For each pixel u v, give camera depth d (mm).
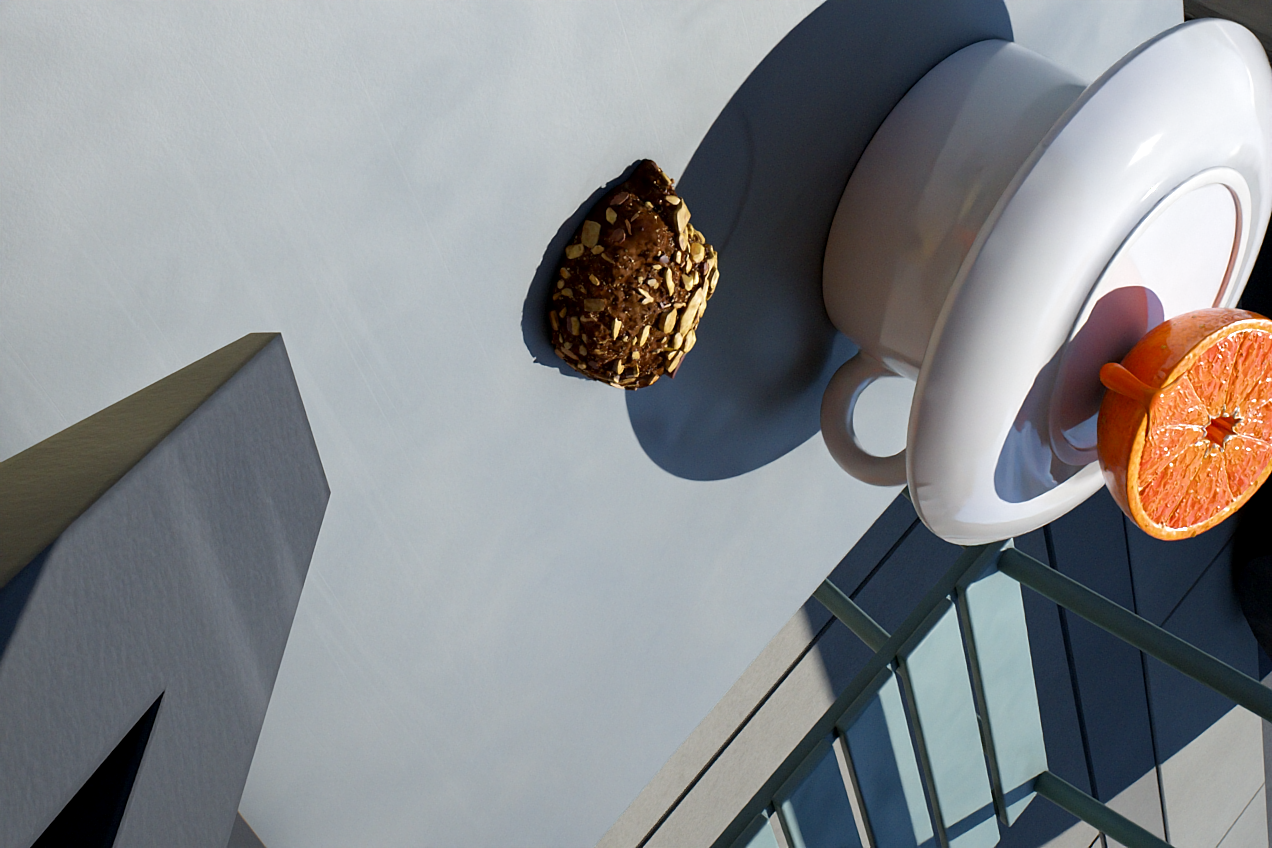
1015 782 1755
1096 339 539
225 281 411
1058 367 527
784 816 1462
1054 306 515
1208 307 583
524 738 564
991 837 1768
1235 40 546
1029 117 550
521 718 559
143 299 397
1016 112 551
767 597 630
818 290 575
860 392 593
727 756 2484
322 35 401
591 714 584
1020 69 565
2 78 353
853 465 582
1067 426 549
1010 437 529
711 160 512
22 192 366
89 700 85
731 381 563
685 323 498
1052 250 508
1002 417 523
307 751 497
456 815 556
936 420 519
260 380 101
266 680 100
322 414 449
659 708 611
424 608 506
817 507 628
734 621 621
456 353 473
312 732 495
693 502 576
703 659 618
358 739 510
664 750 624
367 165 425
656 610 586
